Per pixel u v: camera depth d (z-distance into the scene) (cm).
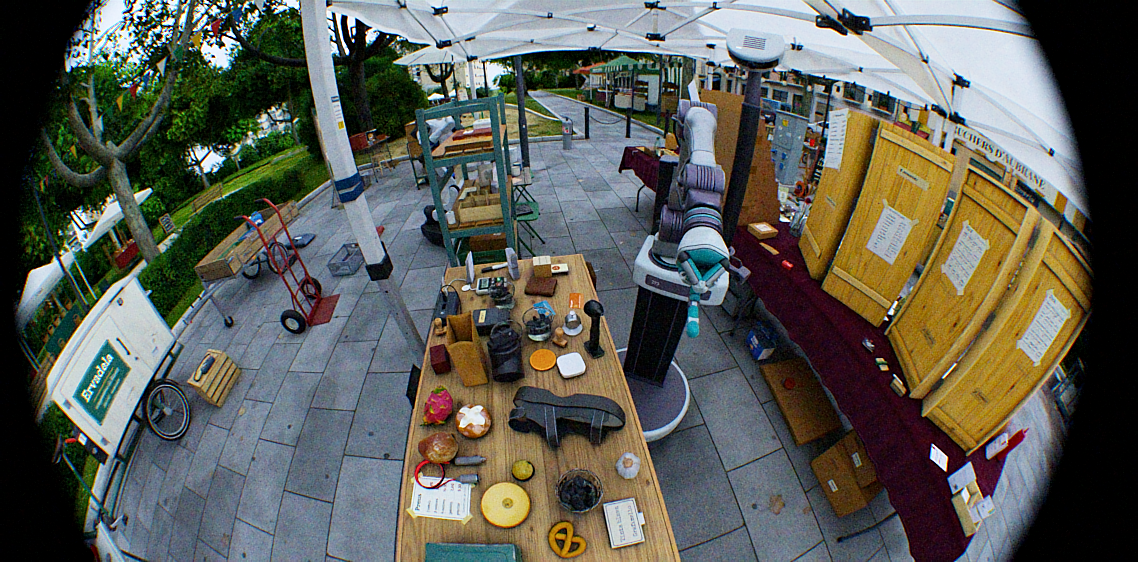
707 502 101.8
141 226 176.1
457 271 129.5
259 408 134.8
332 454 121.1
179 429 90.8
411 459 62.9
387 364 176.3
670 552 43.0
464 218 140.6
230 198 327.7
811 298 102.5
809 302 103.3
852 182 81.0
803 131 352.0
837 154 91.7
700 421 137.1
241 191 364.9
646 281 81.7
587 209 350.1
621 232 301.9
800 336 108.6
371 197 457.1
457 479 58.0
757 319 192.3
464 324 82.3
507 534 49.2
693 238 36.1
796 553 67.7
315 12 33.3
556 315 105.0
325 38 39.3
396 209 394.7
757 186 140.6
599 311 79.2
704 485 108.9
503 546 41.2
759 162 131.7
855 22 37.4
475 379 81.4
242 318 210.8
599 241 288.9
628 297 221.4
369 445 129.4
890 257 71.2
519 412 66.4
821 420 116.2
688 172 41.0
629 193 389.6
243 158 3102.7
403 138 802.2
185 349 165.0
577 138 693.0
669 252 80.8
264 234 237.5
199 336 183.6
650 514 51.1
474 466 62.7
